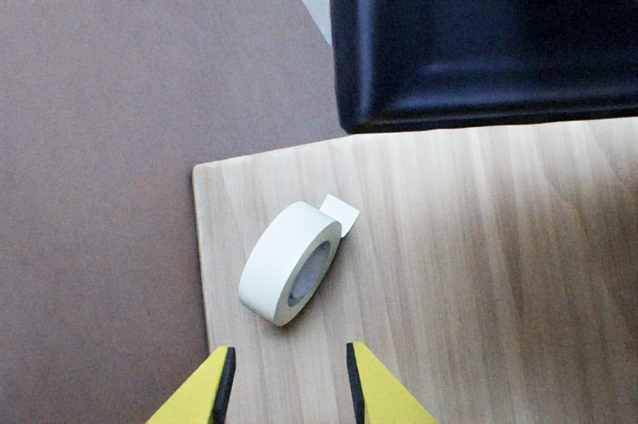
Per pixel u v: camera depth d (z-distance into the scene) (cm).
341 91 8.0
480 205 25.8
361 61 7.4
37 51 19.9
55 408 18.2
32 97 19.3
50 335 18.5
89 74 22.6
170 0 30.8
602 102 7.7
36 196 18.8
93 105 22.6
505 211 25.5
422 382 25.7
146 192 25.5
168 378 25.0
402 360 26.0
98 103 22.9
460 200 26.0
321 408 26.6
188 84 31.4
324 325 27.0
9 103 18.2
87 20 23.1
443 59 7.0
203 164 29.5
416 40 6.9
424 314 25.9
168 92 29.0
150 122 26.8
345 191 27.3
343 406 26.4
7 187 17.6
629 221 24.2
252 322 27.8
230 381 15.3
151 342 24.1
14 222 17.7
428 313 25.9
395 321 26.2
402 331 26.1
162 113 28.0
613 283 24.1
